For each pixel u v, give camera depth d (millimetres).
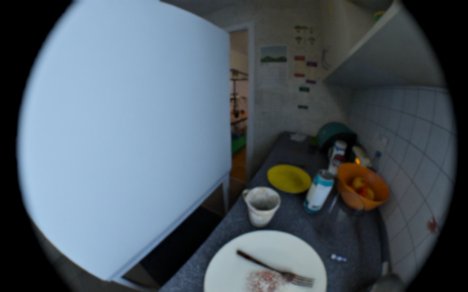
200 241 829
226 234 311
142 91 259
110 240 191
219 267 199
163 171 378
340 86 821
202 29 351
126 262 219
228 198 933
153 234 347
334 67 425
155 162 345
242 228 330
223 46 488
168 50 280
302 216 352
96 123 170
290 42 870
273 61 1027
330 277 151
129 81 218
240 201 431
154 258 612
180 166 445
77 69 86
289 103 1126
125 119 237
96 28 73
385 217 221
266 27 892
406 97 167
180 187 459
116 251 198
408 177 159
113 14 86
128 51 181
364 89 545
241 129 4395
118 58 167
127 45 171
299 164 633
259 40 989
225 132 682
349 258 176
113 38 129
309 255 204
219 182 763
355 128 711
